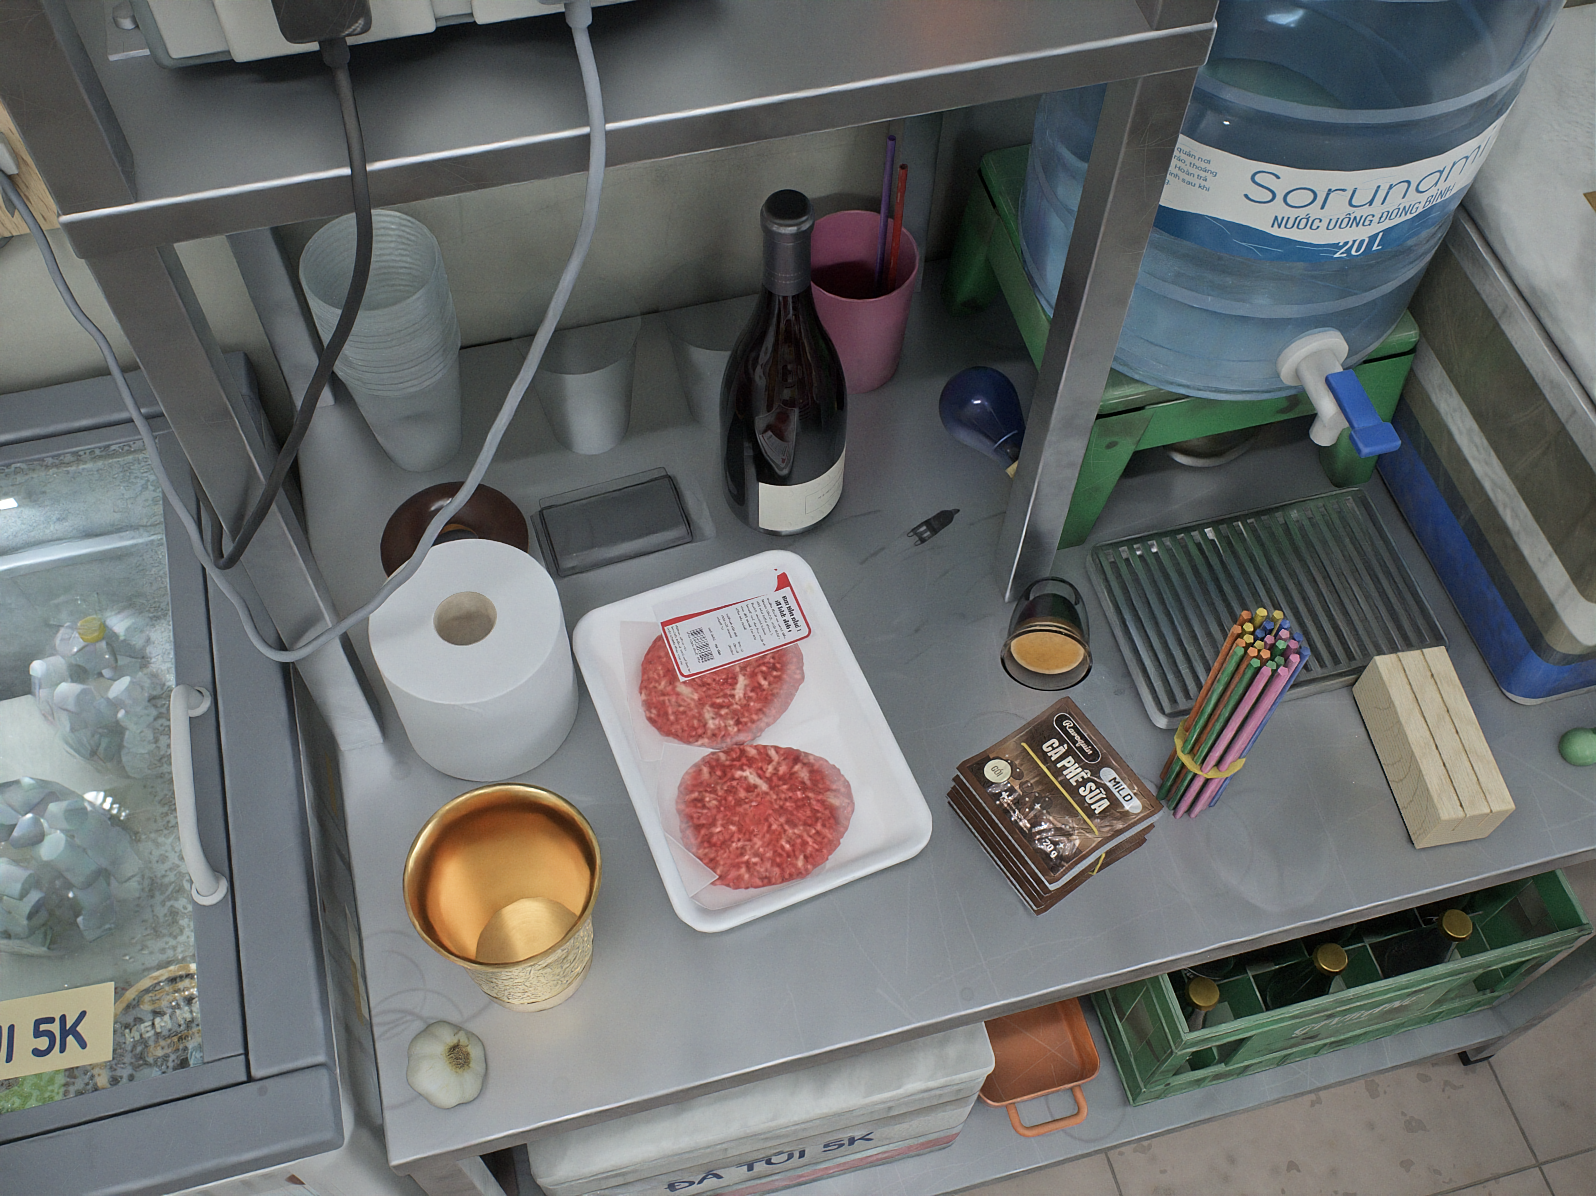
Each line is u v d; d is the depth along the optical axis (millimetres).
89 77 604
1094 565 1127
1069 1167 1702
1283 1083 1639
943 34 703
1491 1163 1714
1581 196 1000
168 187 645
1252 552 1156
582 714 1081
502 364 1238
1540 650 1046
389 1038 964
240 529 834
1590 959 1490
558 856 951
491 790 904
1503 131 1029
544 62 688
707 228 1214
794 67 689
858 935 1004
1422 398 1118
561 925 999
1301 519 1148
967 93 706
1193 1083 1599
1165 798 1058
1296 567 1127
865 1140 1455
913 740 1076
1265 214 878
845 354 1182
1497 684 1108
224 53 660
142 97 671
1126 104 750
